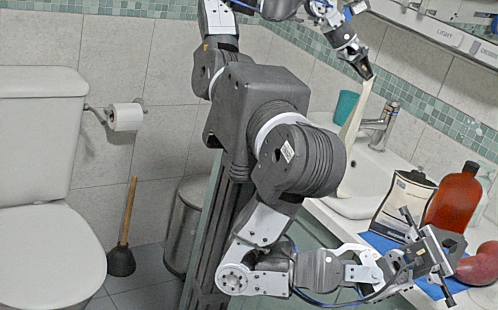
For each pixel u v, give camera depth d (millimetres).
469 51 1380
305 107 915
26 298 1447
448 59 1583
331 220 1335
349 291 1337
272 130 829
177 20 2019
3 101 1624
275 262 881
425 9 1452
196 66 1074
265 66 952
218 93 951
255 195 862
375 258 872
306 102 913
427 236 944
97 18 1852
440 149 1627
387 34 1745
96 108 2017
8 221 1690
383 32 1757
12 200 1813
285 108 870
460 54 1557
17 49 1760
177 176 2389
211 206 1048
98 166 2144
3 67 1722
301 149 777
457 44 1405
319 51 1989
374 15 1779
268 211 844
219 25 1085
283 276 875
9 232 1648
